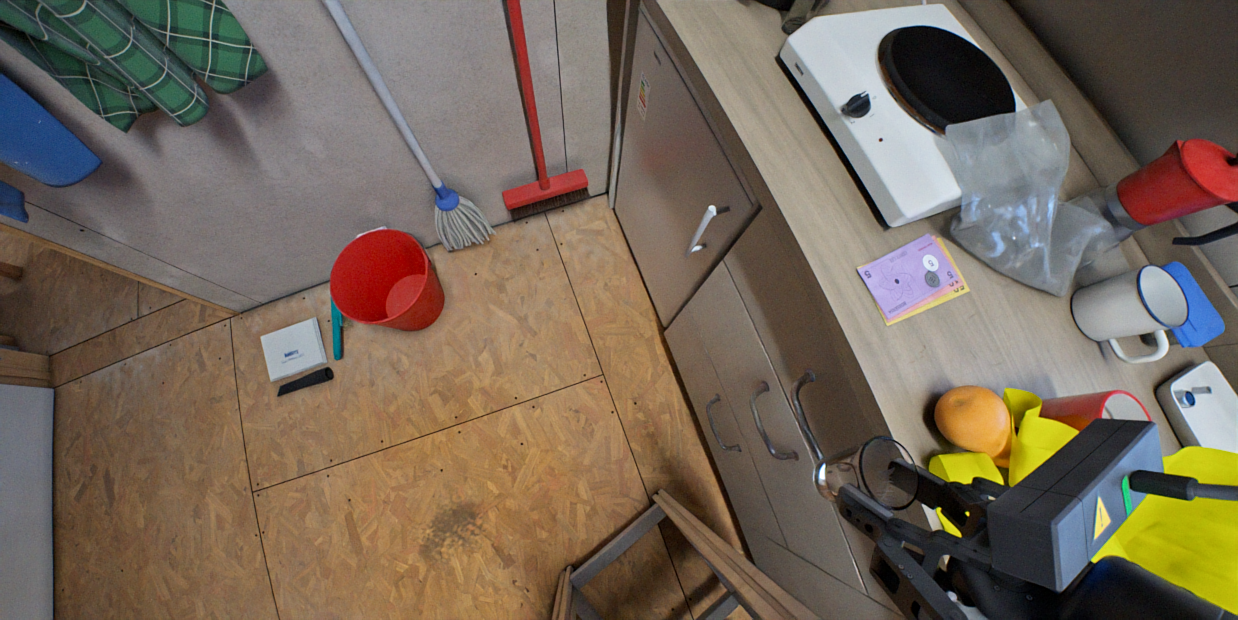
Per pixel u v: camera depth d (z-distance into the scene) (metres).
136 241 0.827
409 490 1.173
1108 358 0.417
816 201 0.459
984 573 0.172
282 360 1.243
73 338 1.259
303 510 1.145
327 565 1.106
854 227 0.451
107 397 1.207
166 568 1.072
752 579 0.479
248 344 1.276
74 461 1.142
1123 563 0.136
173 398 1.218
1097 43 0.446
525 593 1.107
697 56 0.515
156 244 0.865
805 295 0.486
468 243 1.274
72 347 1.250
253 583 1.079
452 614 1.085
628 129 0.973
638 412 1.252
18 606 0.939
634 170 1.039
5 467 1.000
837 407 0.492
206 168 0.748
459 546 1.136
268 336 1.249
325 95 0.721
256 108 0.682
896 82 0.420
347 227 1.119
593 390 1.267
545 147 1.110
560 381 1.272
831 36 0.446
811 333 0.499
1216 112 0.372
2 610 0.910
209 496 1.141
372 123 0.827
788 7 0.540
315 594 1.082
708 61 0.513
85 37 0.379
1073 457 0.148
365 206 1.067
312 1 0.557
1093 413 0.309
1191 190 0.331
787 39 0.480
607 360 1.293
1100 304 0.394
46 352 1.241
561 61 0.853
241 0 0.508
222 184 0.803
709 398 0.990
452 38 0.714
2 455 1.001
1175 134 0.406
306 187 0.919
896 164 0.414
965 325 0.423
